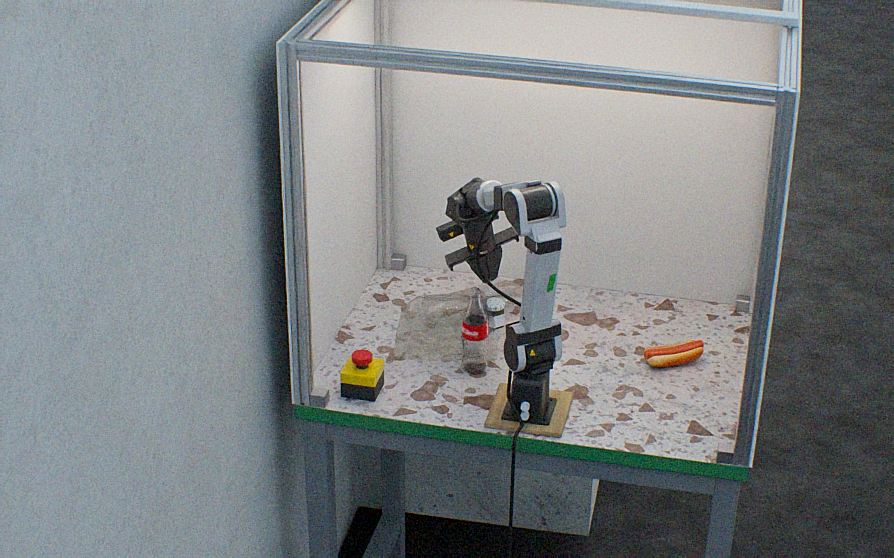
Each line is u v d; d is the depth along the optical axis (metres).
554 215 2.520
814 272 5.098
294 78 2.406
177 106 2.112
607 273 3.105
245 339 2.554
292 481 2.958
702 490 2.593
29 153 1.658
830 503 3.884
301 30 2.454
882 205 5.612
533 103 2.970
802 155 6.048
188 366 2.275
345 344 2.908
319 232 2.739
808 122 6.387
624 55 2.876
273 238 2.659
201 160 2.238
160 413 2.172
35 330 1.722
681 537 3.758
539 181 2.525
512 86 2.964
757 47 2.801
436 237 3.166
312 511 2.832
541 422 2.636
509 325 2.614
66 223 1.779
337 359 2.857
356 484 3.550
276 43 2.385
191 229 2.227
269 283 2.663
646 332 2.959
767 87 2.222
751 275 3.025
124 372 2.015
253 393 2.633
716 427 2.649
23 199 1.656
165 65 2.048
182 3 2.085
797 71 2.292
